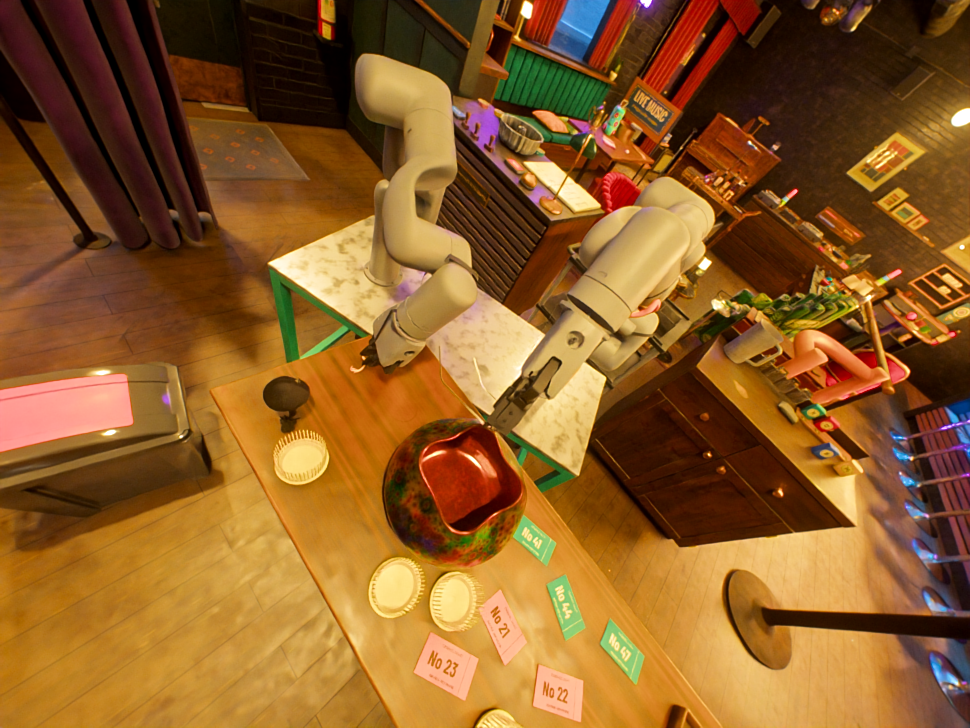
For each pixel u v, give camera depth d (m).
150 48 1.256
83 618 0.922
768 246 5.053
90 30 1.011
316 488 0.542
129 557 1.019
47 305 1.291
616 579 1.634
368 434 0.625
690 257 0.670
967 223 5.085
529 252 1.663
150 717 0.879
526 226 1.605
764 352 2.400
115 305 1.389
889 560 2.697
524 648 0.538
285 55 2.289
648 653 0.614
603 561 1.659
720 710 1.493
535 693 0.509
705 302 4.166
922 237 5.359
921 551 2.940
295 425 0.581
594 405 1.148
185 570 1.052
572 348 0.360
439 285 0.463
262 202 2.043
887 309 3.371
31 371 1.164
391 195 0.456
